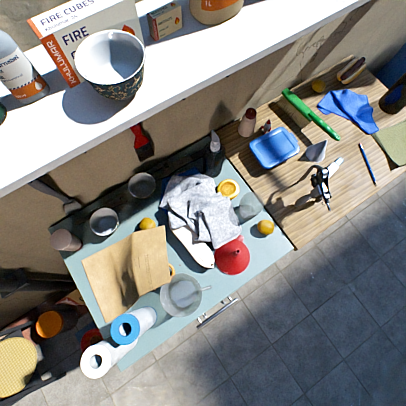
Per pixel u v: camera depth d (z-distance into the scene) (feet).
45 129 1.171
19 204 2.251
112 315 2.540
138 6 1.408
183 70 1.285
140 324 1.837
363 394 4.682
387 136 3.203
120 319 1.799
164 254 2.381
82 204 2.872
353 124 3.265
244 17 1.401
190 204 2.655
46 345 4.802
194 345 4.859
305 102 3.346
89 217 2.821
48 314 4.353
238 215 2.883
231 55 1.320
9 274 3.211
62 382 4.635
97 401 4.563
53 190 2.237
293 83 3.404
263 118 3.259
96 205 2.881
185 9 1.409
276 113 3.285
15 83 1.091
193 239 2.648
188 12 1.403
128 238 2.670
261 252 2.769
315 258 5.382
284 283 5.223
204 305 2.603
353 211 5.701
